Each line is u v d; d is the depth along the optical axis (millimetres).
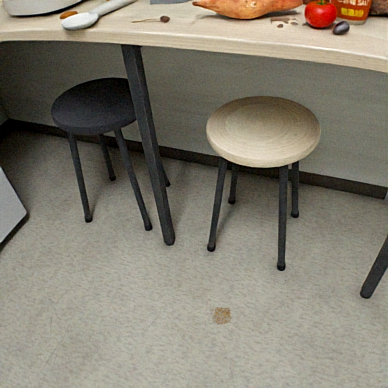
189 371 923
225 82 1198
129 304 1070
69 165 1560
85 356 968
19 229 1315
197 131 1389
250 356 939
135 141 1551
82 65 1366
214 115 957
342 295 1041
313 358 921
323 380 879
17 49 1420
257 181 1406
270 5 645
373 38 591
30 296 1112
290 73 1096
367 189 1288
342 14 629
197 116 1339
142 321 1030
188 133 1413
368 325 969
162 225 1143
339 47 564
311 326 983
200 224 1270
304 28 627
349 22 634
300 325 988
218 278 1111
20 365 954
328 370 895
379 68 551
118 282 1127
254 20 666
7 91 1626
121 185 1445
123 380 917
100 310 1063
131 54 740
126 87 1100
